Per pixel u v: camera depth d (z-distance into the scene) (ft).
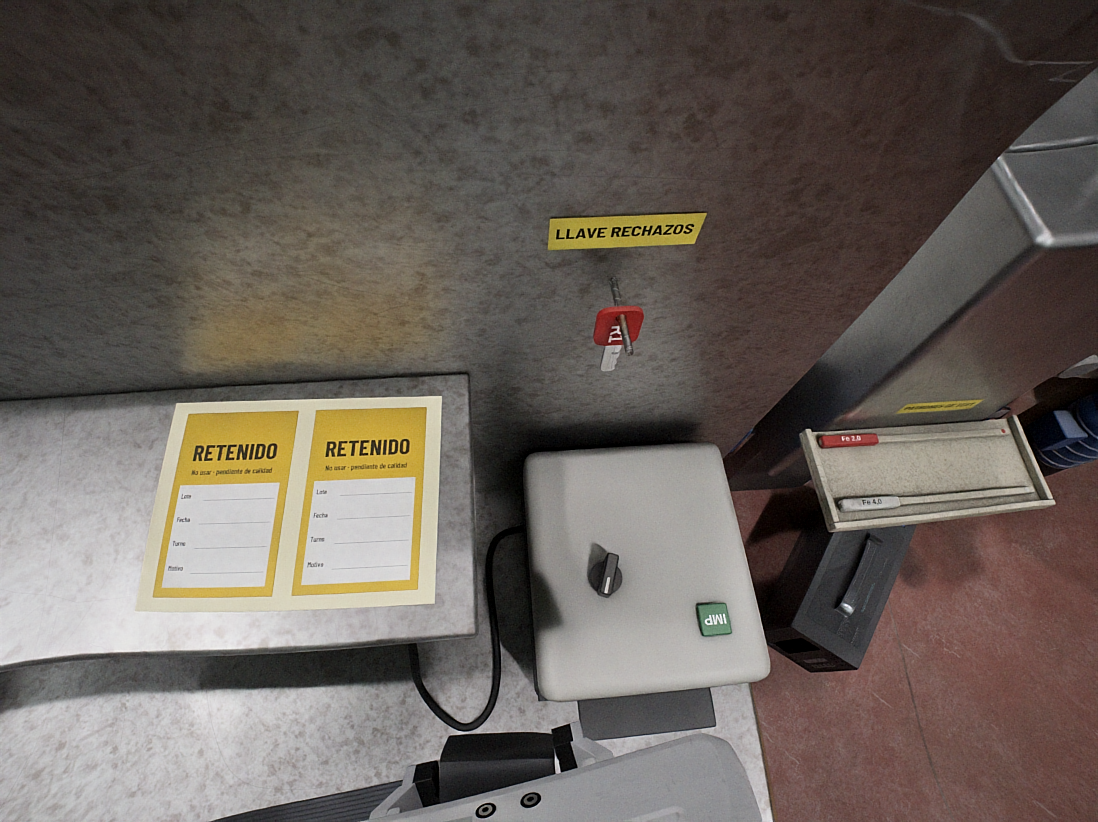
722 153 0.743
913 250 0.957
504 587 1.873
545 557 1.436
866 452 2.578
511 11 0.556
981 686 4.349
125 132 0.626
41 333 0.949
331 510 1.065
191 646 0.957
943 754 4.132
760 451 3.533
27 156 0.645
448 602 1.008
